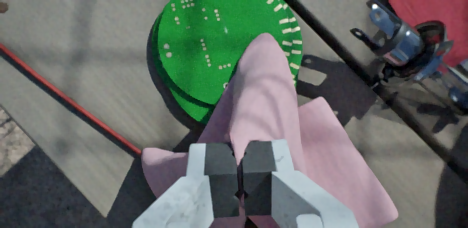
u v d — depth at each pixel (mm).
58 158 202
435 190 208
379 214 196
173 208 89
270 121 134
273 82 162
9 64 206
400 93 213
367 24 217
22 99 204
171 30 202
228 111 197
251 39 204
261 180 102
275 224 185
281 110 150
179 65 201
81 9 211
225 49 202
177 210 89
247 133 115
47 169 802
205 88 200
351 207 198
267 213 110
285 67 181
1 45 203
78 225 793
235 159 106
